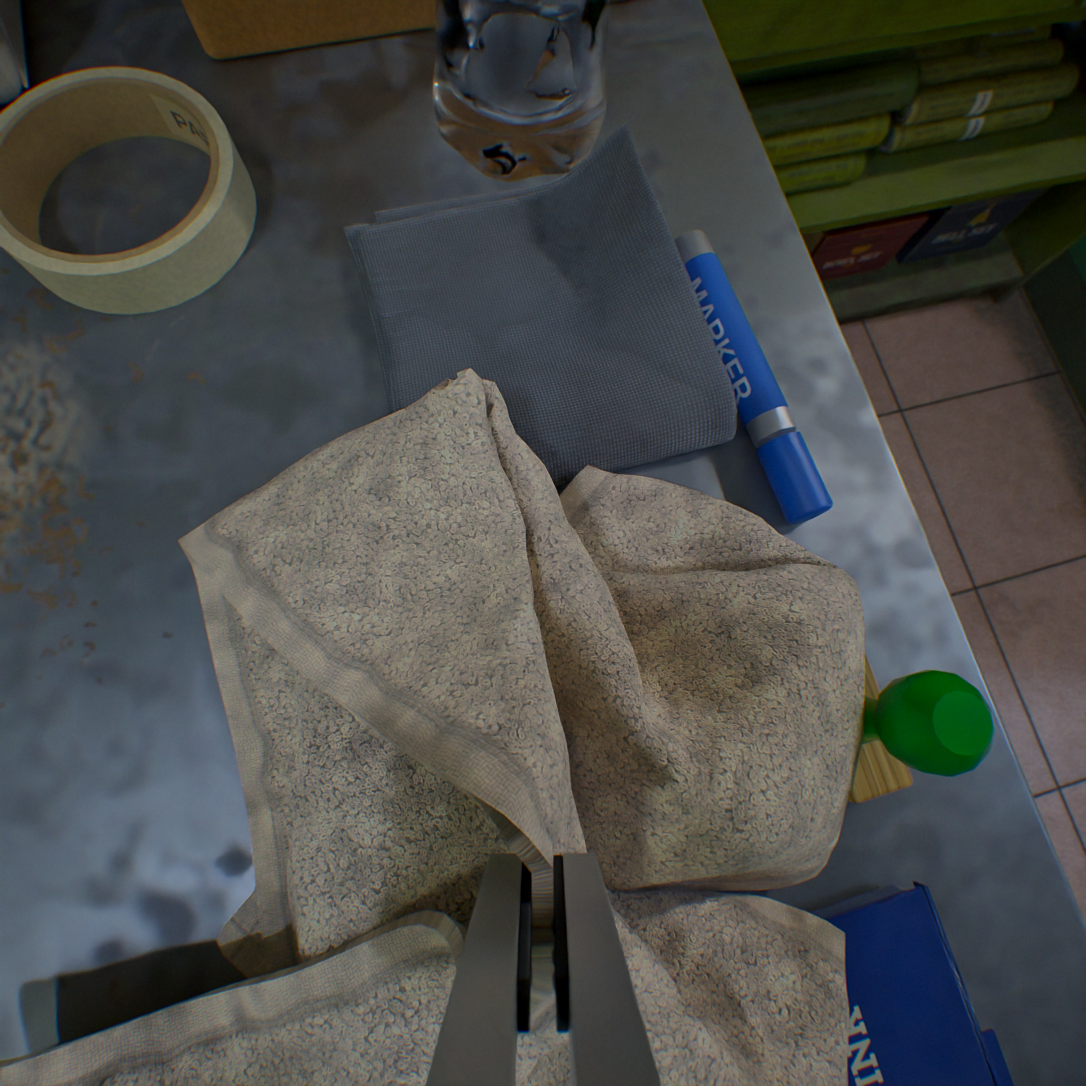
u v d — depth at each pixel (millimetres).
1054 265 1190
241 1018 162
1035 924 215
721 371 233
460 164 271
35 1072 157
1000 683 1075
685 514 223
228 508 200
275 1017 157
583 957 102
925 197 866
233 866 204
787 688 166
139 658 217
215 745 212
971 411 1192
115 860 202
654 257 237
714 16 516
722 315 245
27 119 238
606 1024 89
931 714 164
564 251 256
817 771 161
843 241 1033
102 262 224
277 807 203
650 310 242
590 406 231
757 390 238
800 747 160
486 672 148
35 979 193
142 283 232
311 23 270
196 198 260
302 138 269
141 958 196
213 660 213
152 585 223
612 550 227
